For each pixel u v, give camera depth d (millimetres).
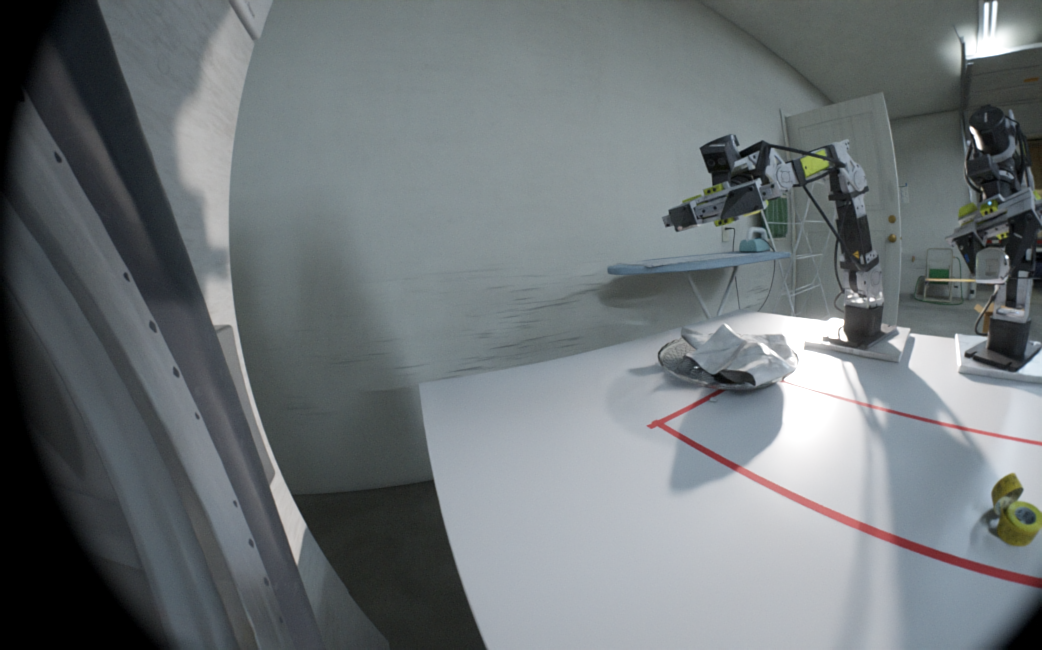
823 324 761
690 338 672
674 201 1670
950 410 245
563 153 1348
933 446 204
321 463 844
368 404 965
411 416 1043
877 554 121
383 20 943
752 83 2134
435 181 1096
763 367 437
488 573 176
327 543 600
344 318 938
